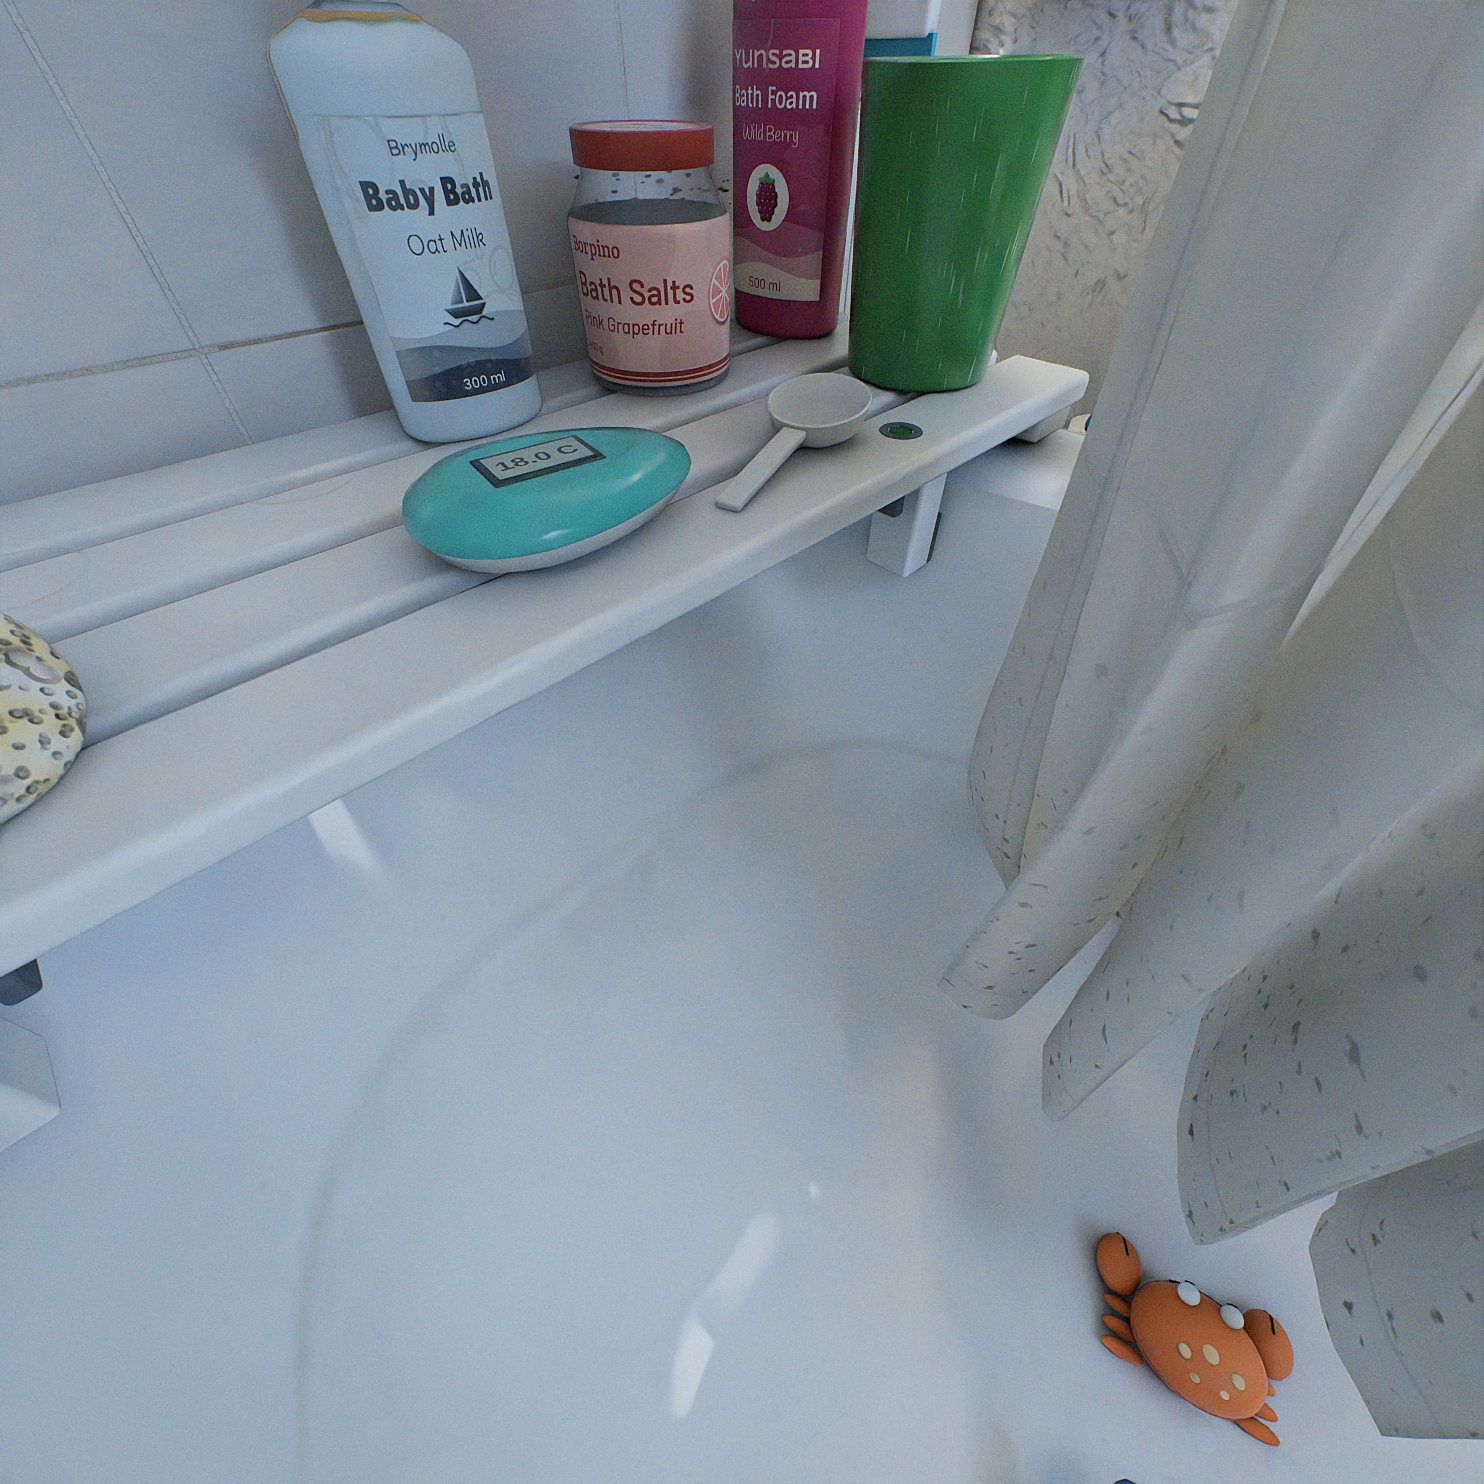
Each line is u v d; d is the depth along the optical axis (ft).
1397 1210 0.924
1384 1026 0.751
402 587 0.766
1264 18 0.530
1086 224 4.140
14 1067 0.632
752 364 1.317
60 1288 0.658
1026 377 1.256
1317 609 0.749
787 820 1.554
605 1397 1.158
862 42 1.141
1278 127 0.520
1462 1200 0.843
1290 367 0.459
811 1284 1.366
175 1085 0.835
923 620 1.418
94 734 0.624
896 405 1.226
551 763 1.265
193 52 0.851
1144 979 0.860
